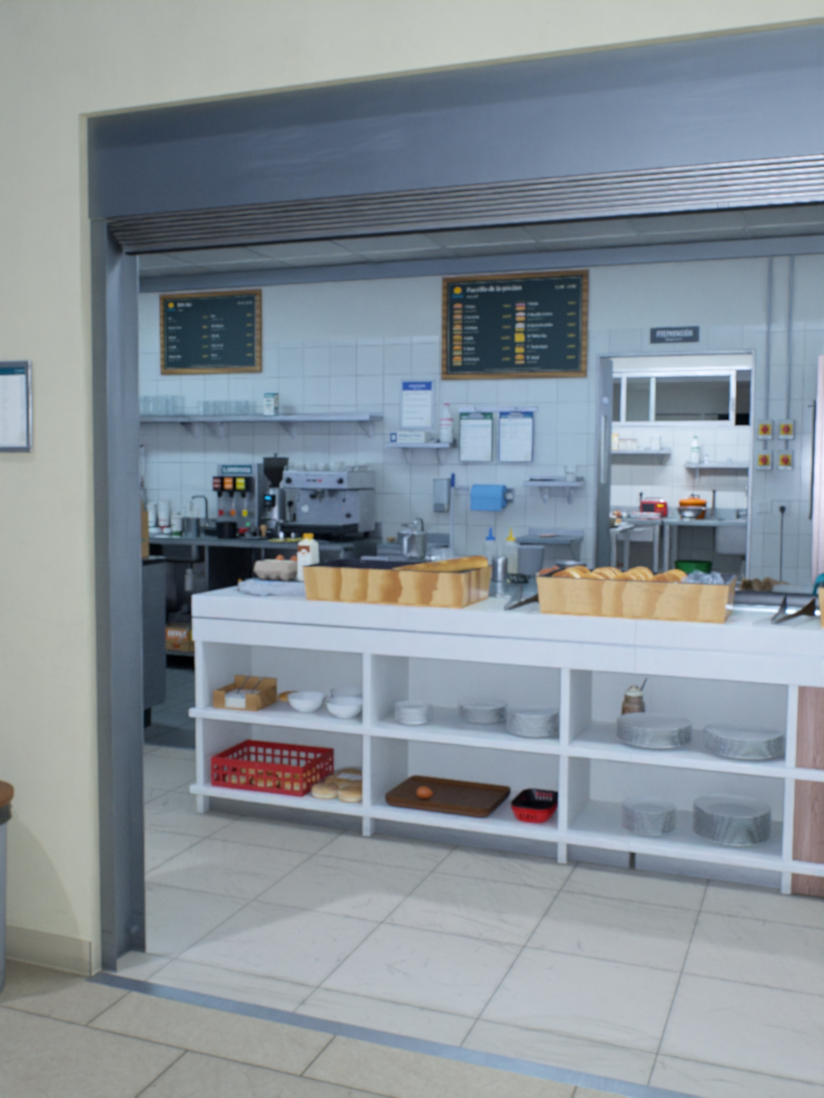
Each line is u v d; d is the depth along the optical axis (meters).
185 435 7.962
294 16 2.571
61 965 3.004
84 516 2.884
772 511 6.534
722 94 2.272
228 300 7.746
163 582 5.793
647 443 10.714
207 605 4.285
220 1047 2.616
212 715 4.275
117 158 2.811
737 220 5.983
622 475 10.823
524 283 6.971
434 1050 2.607
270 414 7.502
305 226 2.731
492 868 3.794
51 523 2.921
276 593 4.332
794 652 3.509
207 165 2.718
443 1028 2.713
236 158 2.688
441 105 2.491
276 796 4.207
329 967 3.039
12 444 2.943
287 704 4.410
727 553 9.898
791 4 2.181
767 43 2.234
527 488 7.067
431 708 4.100
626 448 10.612
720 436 10.461
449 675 4.374
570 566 4.832
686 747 3.777
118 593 3.025
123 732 3.067
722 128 2.277
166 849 3.956
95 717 2.956
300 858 3.877
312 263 7.378
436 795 4.162
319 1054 2.589
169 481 8.037
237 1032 2.686
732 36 2.257
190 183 2.739
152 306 7.993
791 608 3.910
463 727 4.045
